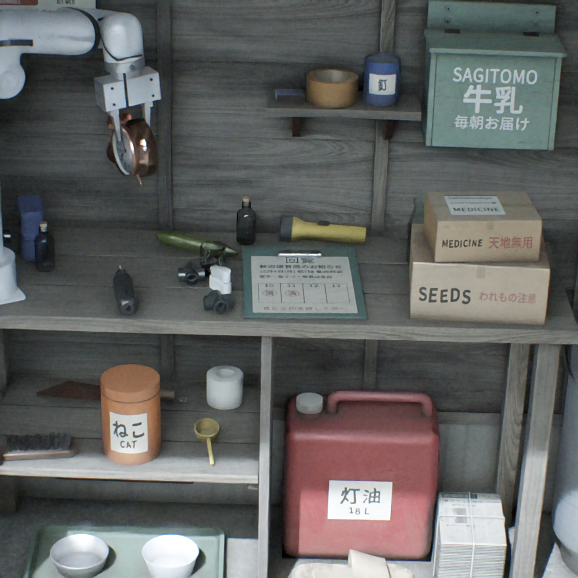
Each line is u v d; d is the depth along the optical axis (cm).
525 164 322.5
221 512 354.9
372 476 328.8
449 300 289.3
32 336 340.7
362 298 298.1
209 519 352.1
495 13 306.3
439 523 325.2
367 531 335.0
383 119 317.5
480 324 290.4
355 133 319.6
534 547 312.6
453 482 355.0
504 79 299.9
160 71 313.5
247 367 343.8
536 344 295.3
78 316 289.1
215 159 322.8
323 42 311.4
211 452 311.7
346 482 329.3
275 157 322.5
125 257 314.2
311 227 321.5
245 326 289.2
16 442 311.0
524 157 321.9
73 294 297.7
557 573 335.5
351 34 310.7
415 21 309.5
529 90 300.8
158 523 350.0
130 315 290.1
